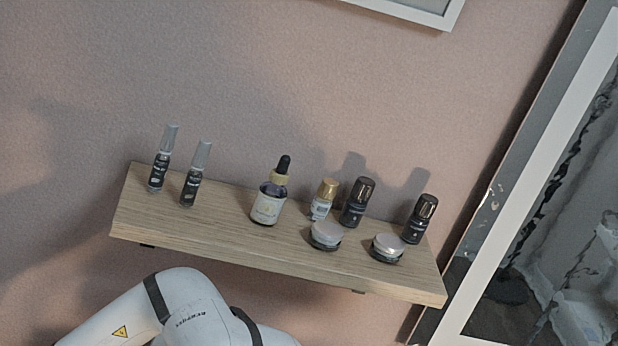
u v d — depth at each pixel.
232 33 0.971
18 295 1.143
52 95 0.996
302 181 1.078
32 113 1.006
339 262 0.978
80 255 1.116
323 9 0.963
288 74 1.001
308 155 1.059
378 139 1.054
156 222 0.931
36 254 1.111
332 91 1.016
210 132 1.034
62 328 1.177
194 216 0.969
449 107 1.037
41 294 1.145
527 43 1.000
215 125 1.030
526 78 1.023
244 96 1.012
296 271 0.954
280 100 1.018
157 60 0.982
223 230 0.961
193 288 0.921
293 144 1.050
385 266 1.004
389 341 1.227
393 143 1.058
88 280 1.137
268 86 1.008
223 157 1.053
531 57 1.010
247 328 0.899
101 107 1.008
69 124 1.017
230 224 0.978
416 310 1.200
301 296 1.174
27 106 1.001
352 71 1.004
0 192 1.059
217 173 1.065
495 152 1.074
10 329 1.172
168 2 0.947
